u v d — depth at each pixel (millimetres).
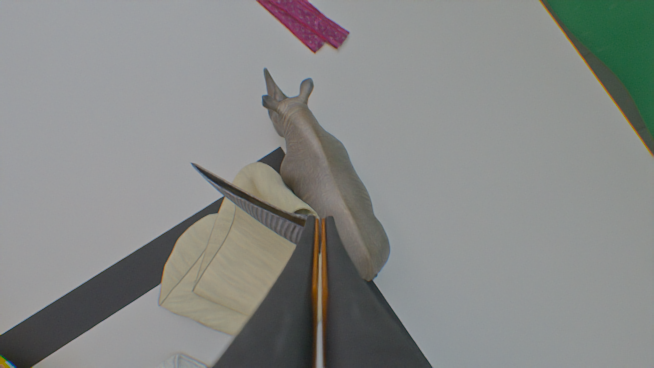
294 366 71
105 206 251
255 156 267
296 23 283
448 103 291
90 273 244
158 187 257
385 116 283
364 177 275
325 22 284
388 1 298
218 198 260
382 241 215
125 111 261
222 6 281
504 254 279
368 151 278
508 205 285
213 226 253
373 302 92
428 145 284
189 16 277
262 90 275
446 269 272
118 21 270
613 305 283
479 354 266
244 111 271
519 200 286
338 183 215
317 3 290
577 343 276
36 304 237
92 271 244
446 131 287
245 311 234
